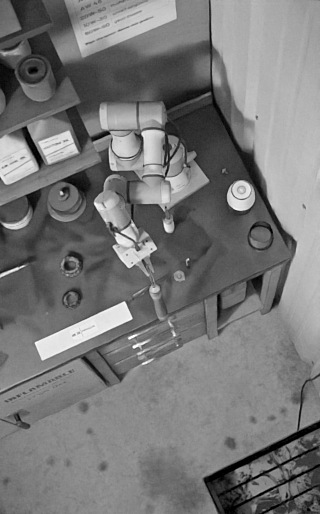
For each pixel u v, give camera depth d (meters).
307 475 2.515
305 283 2.650
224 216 2.591
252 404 3.327
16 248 2.554
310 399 3.336
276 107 2.076
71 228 2.573
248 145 2.610
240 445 3.287
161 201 2.190
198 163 2.633
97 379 2.980
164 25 2.240
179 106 2.615
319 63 1.627
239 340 3.390
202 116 2.673
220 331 3.398
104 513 3.214
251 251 2.564
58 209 2.522
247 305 3.257
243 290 3.092
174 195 2.588
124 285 2.531
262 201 2.606
